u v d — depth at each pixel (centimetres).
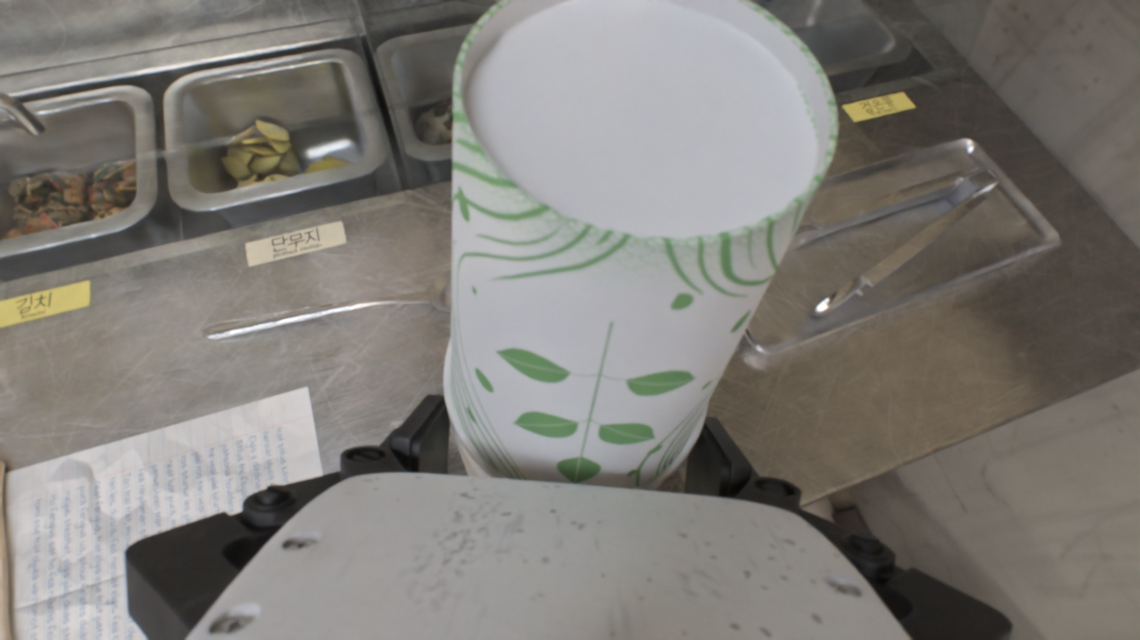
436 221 47.0
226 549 11.2
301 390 39.7
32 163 52.3
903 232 49.2
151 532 35.0
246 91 53.8
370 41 57.7
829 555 9.6
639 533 9.4
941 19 70.7
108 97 50.2
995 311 46.6
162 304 42.0
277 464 37.3
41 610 32.7
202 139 52.4
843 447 40.5
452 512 9.8
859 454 40.4
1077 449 68.9
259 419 38.6
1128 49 53.9
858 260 47.5
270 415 38.8
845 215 46.6
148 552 10.7
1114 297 48.1
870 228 49.2
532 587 7.6
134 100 50.3
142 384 39.2
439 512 9.7
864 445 40.7
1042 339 45.7
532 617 7.0
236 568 10.5
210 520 11.9
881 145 54.4
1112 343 46.0
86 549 34.3
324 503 10.1
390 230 46.3
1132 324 47.0
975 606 11.0
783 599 8.0
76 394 38.6
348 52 54.7
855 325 45.1
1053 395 43.5
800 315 44.7
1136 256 50.3
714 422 17.5
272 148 56.5
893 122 55.9
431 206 47.6
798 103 8.7
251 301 42.6
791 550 9.5
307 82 55.2
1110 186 58.4
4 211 51.0
